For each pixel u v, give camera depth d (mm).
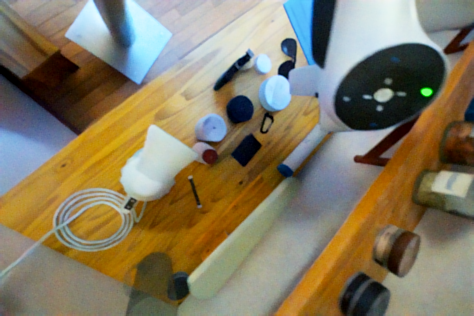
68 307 312
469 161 276
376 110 129
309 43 562
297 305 199
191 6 1147
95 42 960
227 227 537
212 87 455
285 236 489
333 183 522
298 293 207
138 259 451
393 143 388
